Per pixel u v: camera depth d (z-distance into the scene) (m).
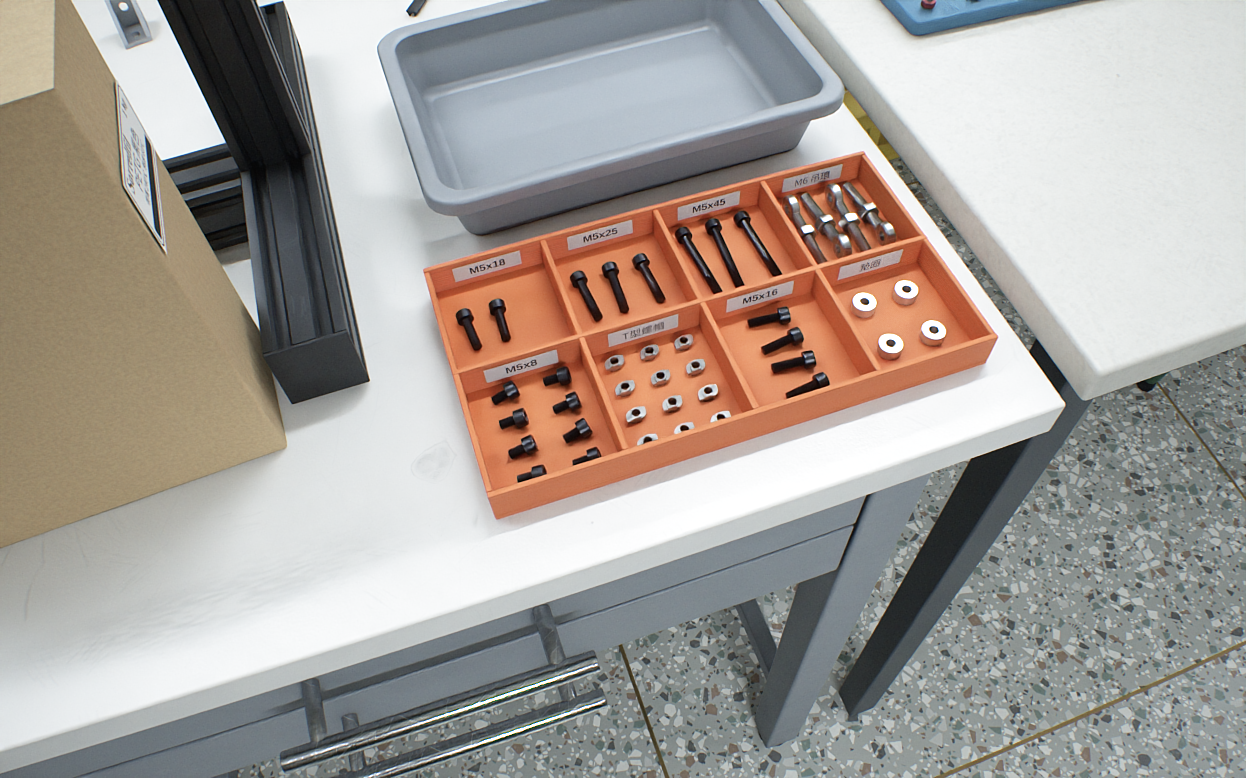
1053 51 0.546
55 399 0.348
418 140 0.482
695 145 0.477
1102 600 1.149
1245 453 1.258
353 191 0.527
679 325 0.451
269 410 0.418
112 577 0.397
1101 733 1.056
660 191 0.516
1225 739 1.042
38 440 0.361
